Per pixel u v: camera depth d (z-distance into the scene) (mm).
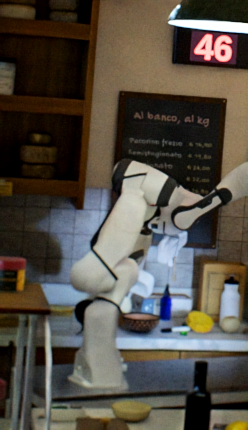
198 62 4955
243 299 4885
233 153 5033
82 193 4629
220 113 4999
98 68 4900
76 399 3577
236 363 4174
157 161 4932
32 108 4587
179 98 4957
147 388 3730
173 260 4551
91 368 3697
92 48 4645
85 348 3771
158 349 4731
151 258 4935
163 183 3775
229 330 4527
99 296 3847
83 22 4875
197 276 4981
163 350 4356
